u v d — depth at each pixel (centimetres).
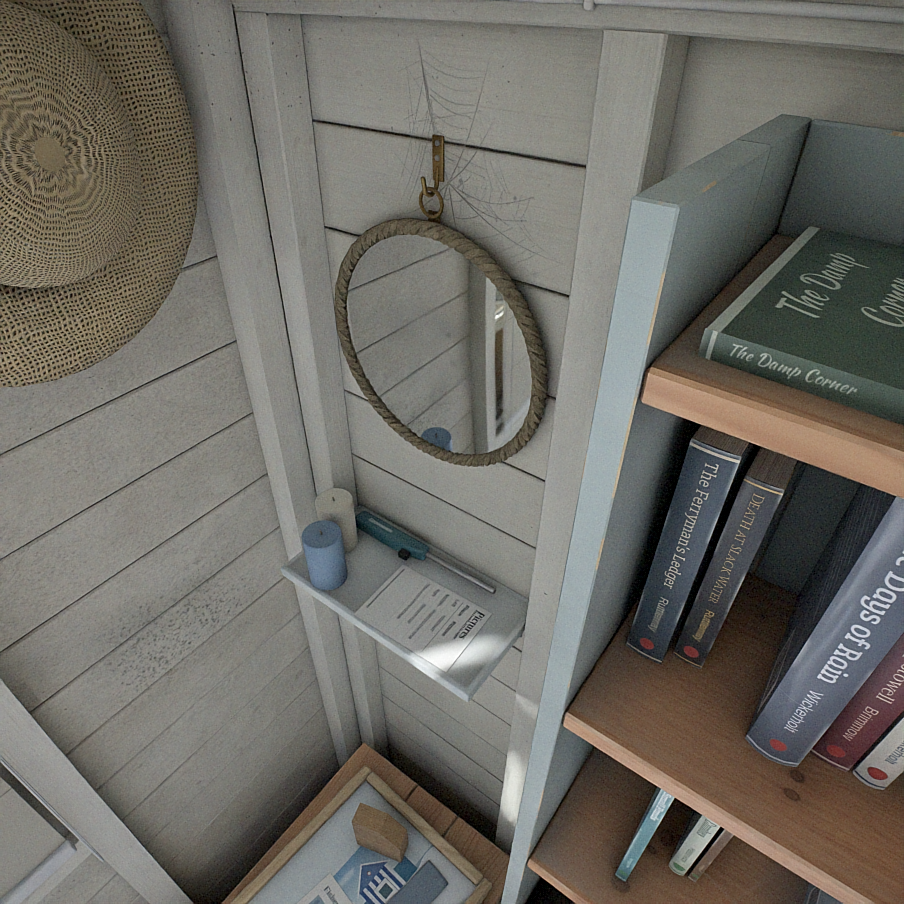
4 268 43.0
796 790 38.2
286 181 63.9
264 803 127.9
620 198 43.9
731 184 25.4
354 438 88.8
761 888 58.3
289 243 68.6
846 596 30.8
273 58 57.0
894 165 32.8
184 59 57.3
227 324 75.3
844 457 22.0
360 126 60.2
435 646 76.9
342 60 57.4
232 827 121.0
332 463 88.2
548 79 47.0
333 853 112.8
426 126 55.7
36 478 63.1
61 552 68.6
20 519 63.3
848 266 30.6
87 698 79.3
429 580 85.1
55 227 42.8
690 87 41.6
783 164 32.7
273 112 60.0
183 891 115.4
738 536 37.1
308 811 123.9
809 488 45.2
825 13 31.5
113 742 86.1
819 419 22.3
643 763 39.7
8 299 49.7
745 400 23.4
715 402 24.0
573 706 42.7
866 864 34.8
